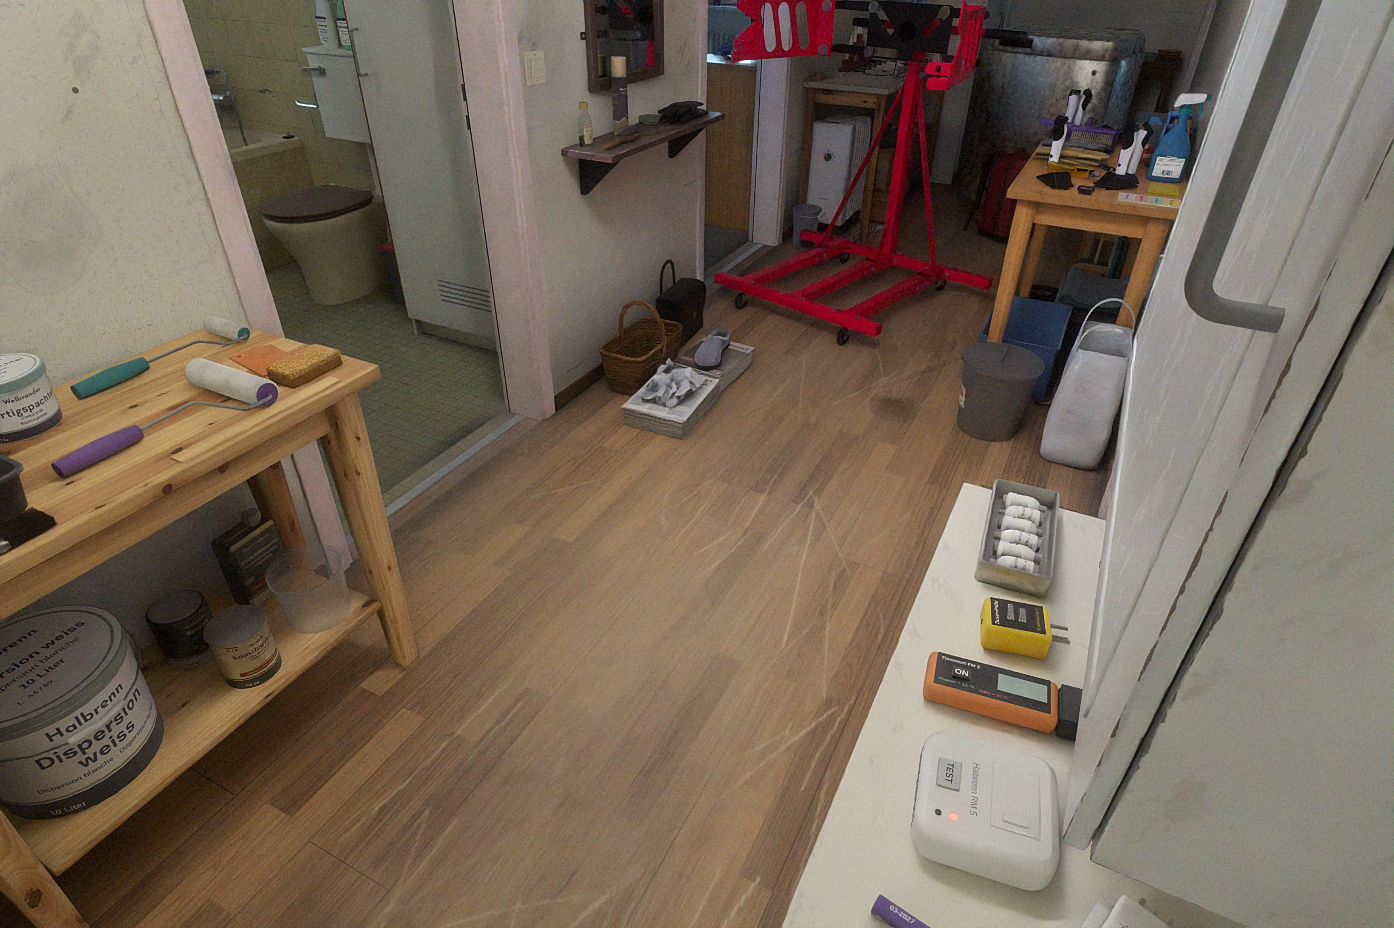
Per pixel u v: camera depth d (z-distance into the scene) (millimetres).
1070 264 4191
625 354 3047
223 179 1560
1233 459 321
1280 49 269
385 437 2683
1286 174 380
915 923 552
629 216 2950
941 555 902
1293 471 300
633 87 2752
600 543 2237
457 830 1521
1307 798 366
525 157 2332
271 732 1699
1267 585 326
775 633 1959
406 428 2733
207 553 1759
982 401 2637
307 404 1350
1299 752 357
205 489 1283
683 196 3282
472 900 1412
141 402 1342
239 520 1809
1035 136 4620
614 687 1813
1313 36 415
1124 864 439
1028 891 586
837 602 2053
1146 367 746
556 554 2195
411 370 3089
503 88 2192
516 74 2207
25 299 1330
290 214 3276
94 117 1349
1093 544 922
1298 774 362
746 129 4271
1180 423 470
